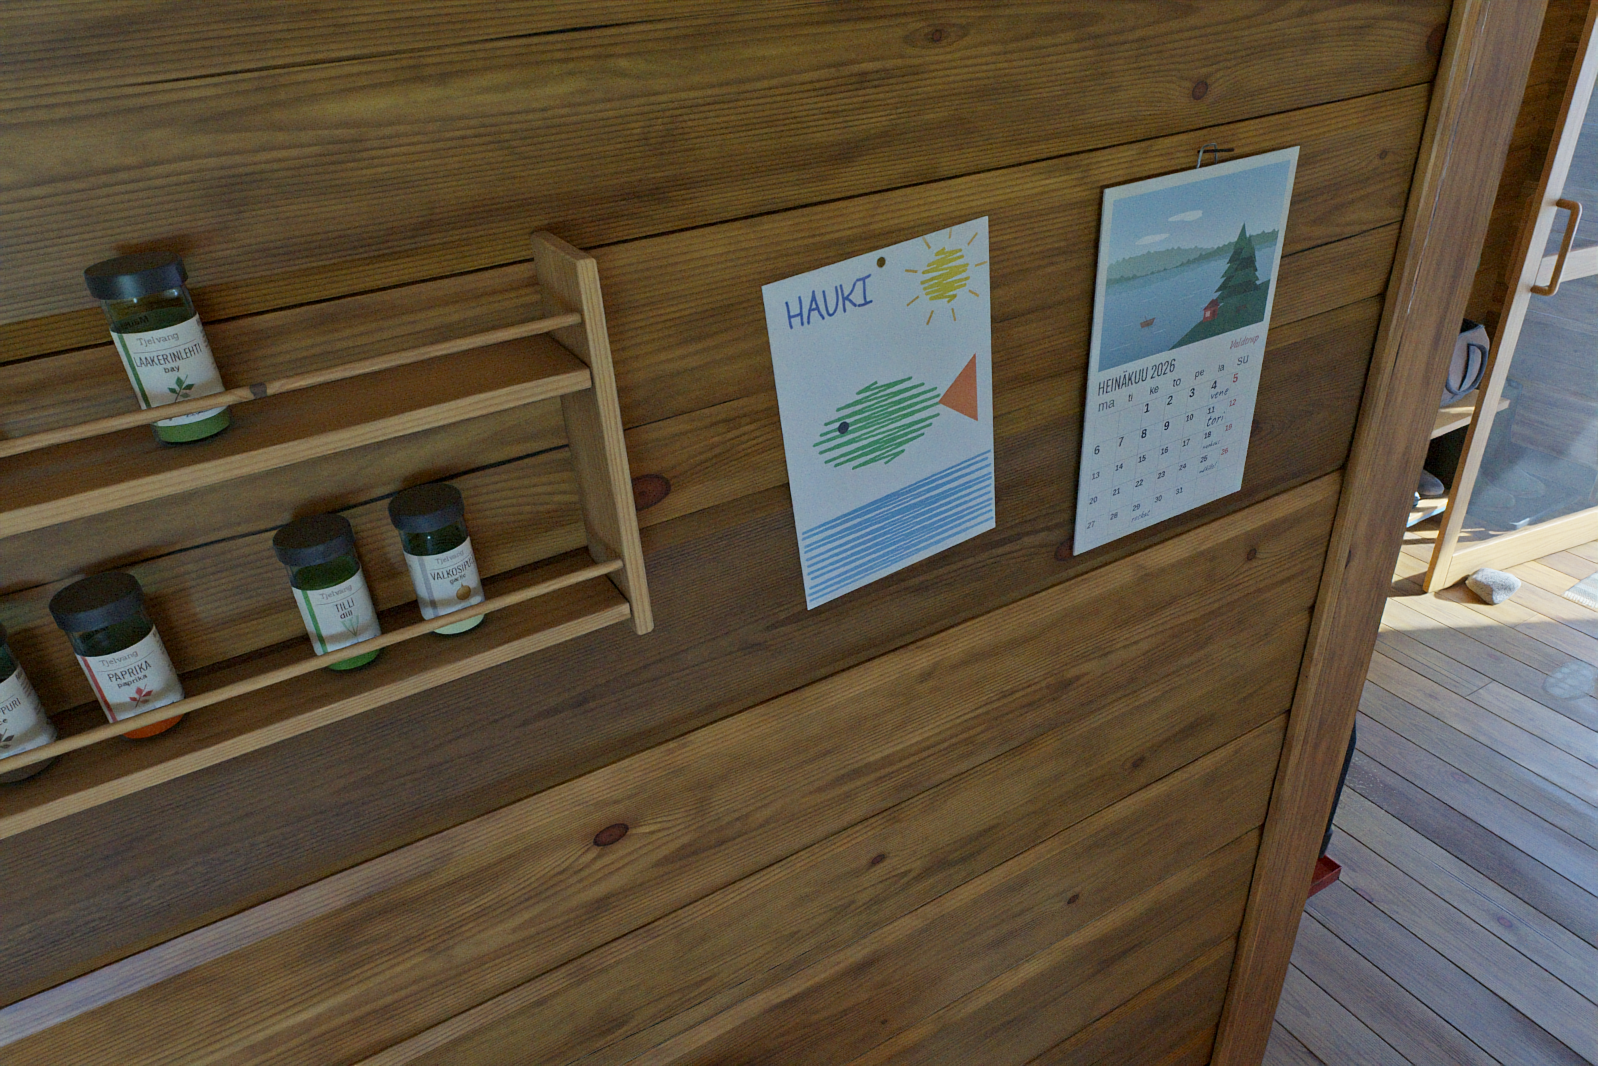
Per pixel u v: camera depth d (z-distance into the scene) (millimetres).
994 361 962
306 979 878
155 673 652
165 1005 823
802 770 1068
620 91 701
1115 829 1425
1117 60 889
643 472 830
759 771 1038
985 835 1278
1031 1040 1566
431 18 630
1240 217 1021
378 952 902
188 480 588
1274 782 1600
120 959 799
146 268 559
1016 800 1280
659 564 878
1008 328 953
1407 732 2852
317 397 661
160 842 764
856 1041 1331
